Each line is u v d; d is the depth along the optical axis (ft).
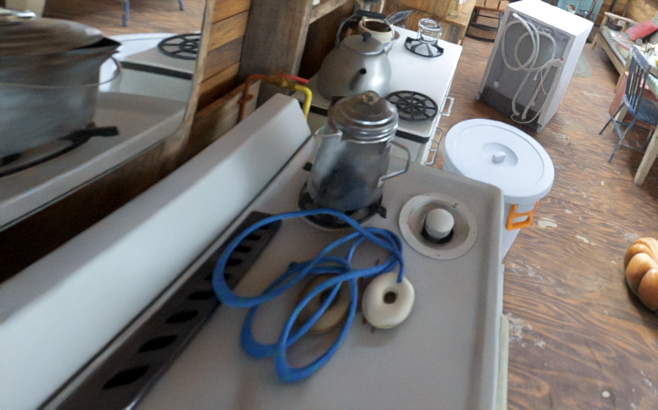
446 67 5.662
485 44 15.522
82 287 2.096
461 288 2.682
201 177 2.507
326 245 2.669
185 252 2.385
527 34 10.310
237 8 3.592
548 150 10.025
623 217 8.584
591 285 6.727
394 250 2.709
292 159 3.184
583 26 10.986
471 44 15.050
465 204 3.374
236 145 2.783
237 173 2.715
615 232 8.077
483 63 13.739
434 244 2.989
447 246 3.025
